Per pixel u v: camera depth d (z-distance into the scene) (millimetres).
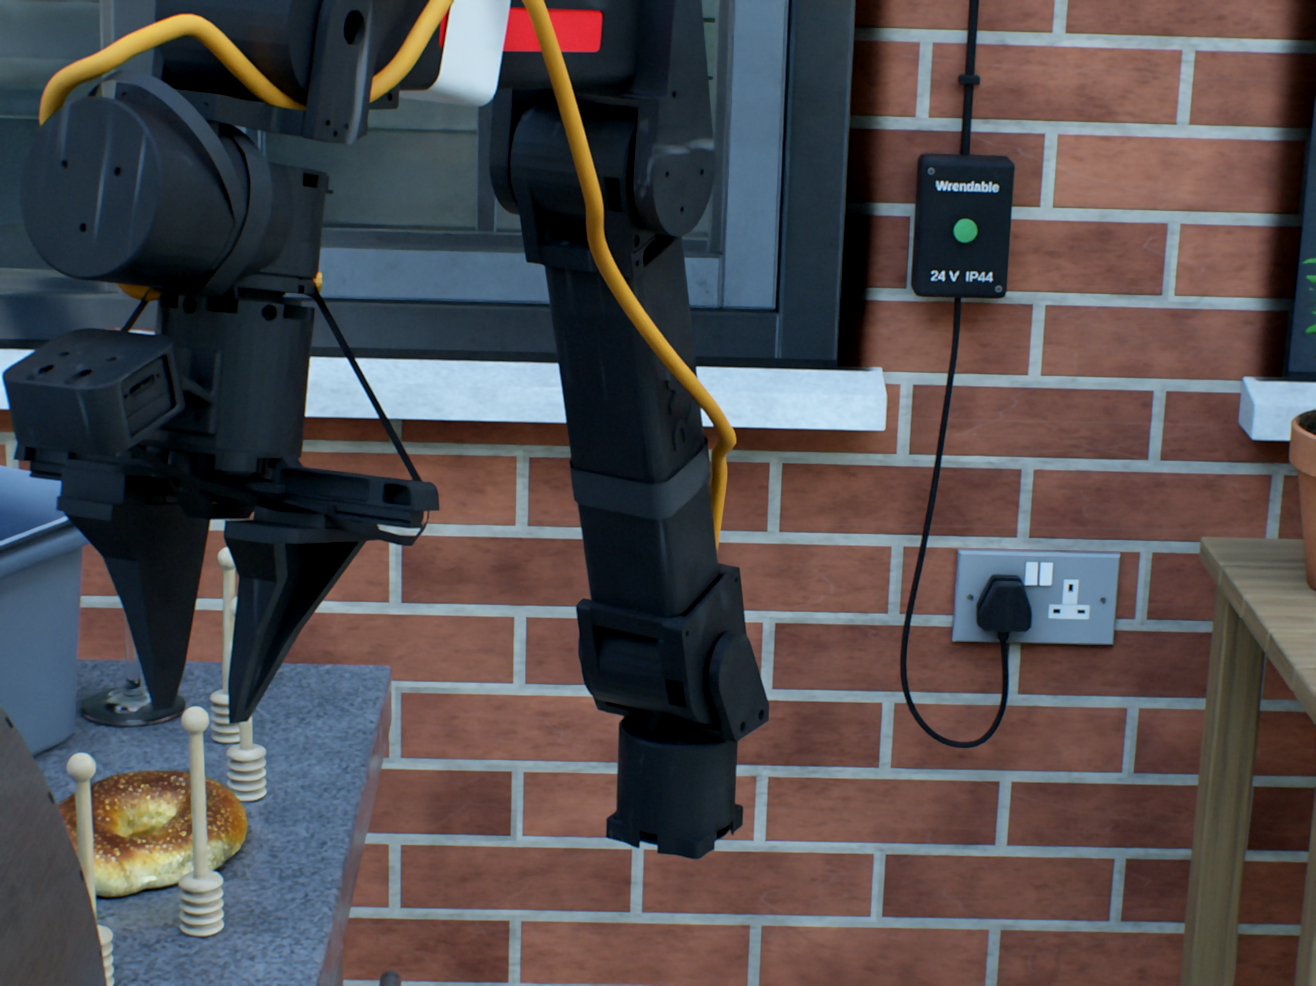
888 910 2476
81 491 971
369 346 2325
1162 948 2494
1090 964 2497
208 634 2384
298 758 1443
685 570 1267
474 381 2280
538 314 2321
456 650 2394
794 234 2306
